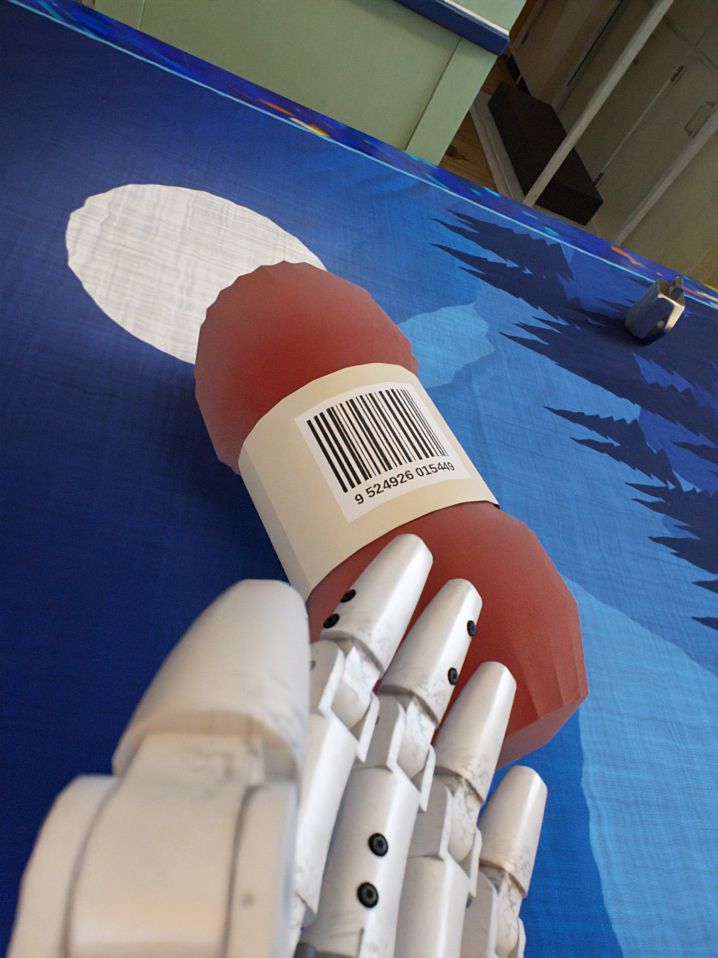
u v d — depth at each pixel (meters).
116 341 0.313
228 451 0.257
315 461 0.223
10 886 0.180
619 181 2.603
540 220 0.628
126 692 0.221
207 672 0.054
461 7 0.712
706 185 2.175
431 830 0.130
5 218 0.333
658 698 0.318
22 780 0.195
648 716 0.308
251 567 0.269
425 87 0.775
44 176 0.365
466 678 0.188
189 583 0.254
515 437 0.399
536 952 0.225
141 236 0.369
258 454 0.239
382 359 0.249
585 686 0.207
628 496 0.409
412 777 0.131
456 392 0.402
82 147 0.396
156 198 0.396
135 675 0.225
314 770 0.105
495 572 0.199
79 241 0.345
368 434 0.223
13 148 0.369
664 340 0.574
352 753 0.114
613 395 0.479
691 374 0.555
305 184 0.481
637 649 0.332
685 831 0.279
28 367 0.282
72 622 0.228
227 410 0.246
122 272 0.344
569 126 3.052
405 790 0.122
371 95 0.780
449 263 0.497
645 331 0.544
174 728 0.051
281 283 0.252
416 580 0.140
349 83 0.770
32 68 0.425
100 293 0.329
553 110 2.921
